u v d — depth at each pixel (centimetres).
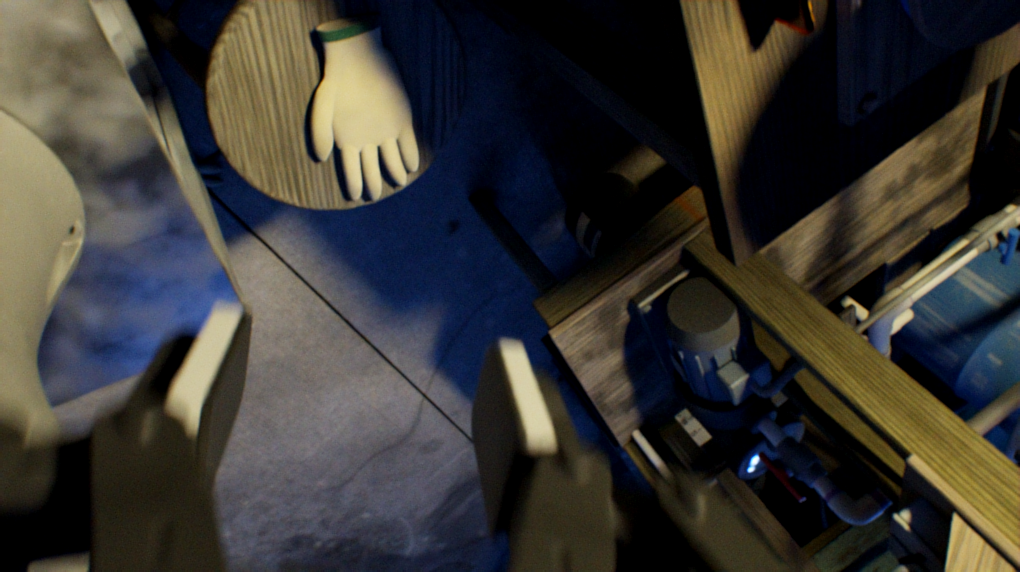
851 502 125.9
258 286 150.7
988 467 94.9
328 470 199.6
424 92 89.3
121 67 53.5
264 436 179.3
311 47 79.2
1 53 48.8
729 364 129.2
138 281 64.1
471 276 179.2
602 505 10.5
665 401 168.6
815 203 81.3
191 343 13.1
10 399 35.4
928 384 235.1
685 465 229.8
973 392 183.6
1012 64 83.1
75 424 150.2
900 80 71.3
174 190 60.5
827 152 76.2
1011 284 174.4
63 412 147.0
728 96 63.6
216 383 11.4
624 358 148.2
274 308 156.3
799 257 156.9
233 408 13.5
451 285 177.8
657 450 168.4
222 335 12.8
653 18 156.7
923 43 69.3
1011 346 171.3
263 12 74.6
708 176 71.6
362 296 166.2
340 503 211.8
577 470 11.1
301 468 193.6
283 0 74.8
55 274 54.3
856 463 122.9
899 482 117.1
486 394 14.8
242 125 80.9
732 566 9.9
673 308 128.4
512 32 114.9
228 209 138.0
